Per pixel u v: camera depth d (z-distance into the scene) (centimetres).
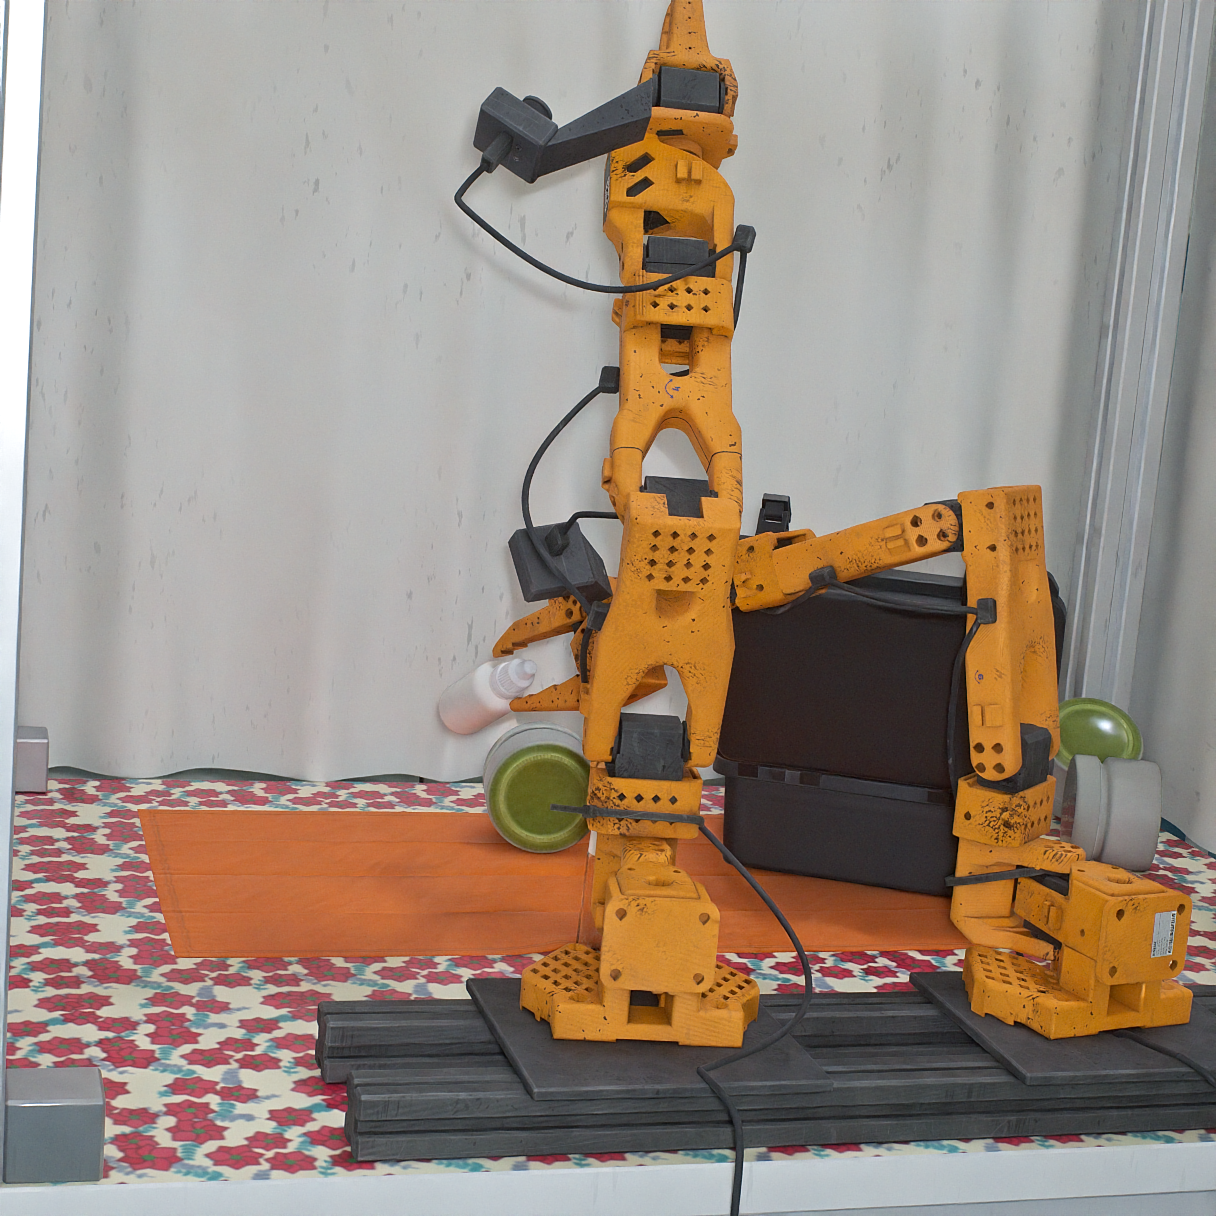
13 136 83.5
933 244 163.6
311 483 153.1
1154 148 159.5
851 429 163.3
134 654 151.8
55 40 144.2
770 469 163.8
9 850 88.6
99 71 146.1
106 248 147.8
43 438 148.7
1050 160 163.8
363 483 154.2
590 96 153.3
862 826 140.9
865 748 135.8
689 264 110.3
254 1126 99.2
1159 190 160.2
